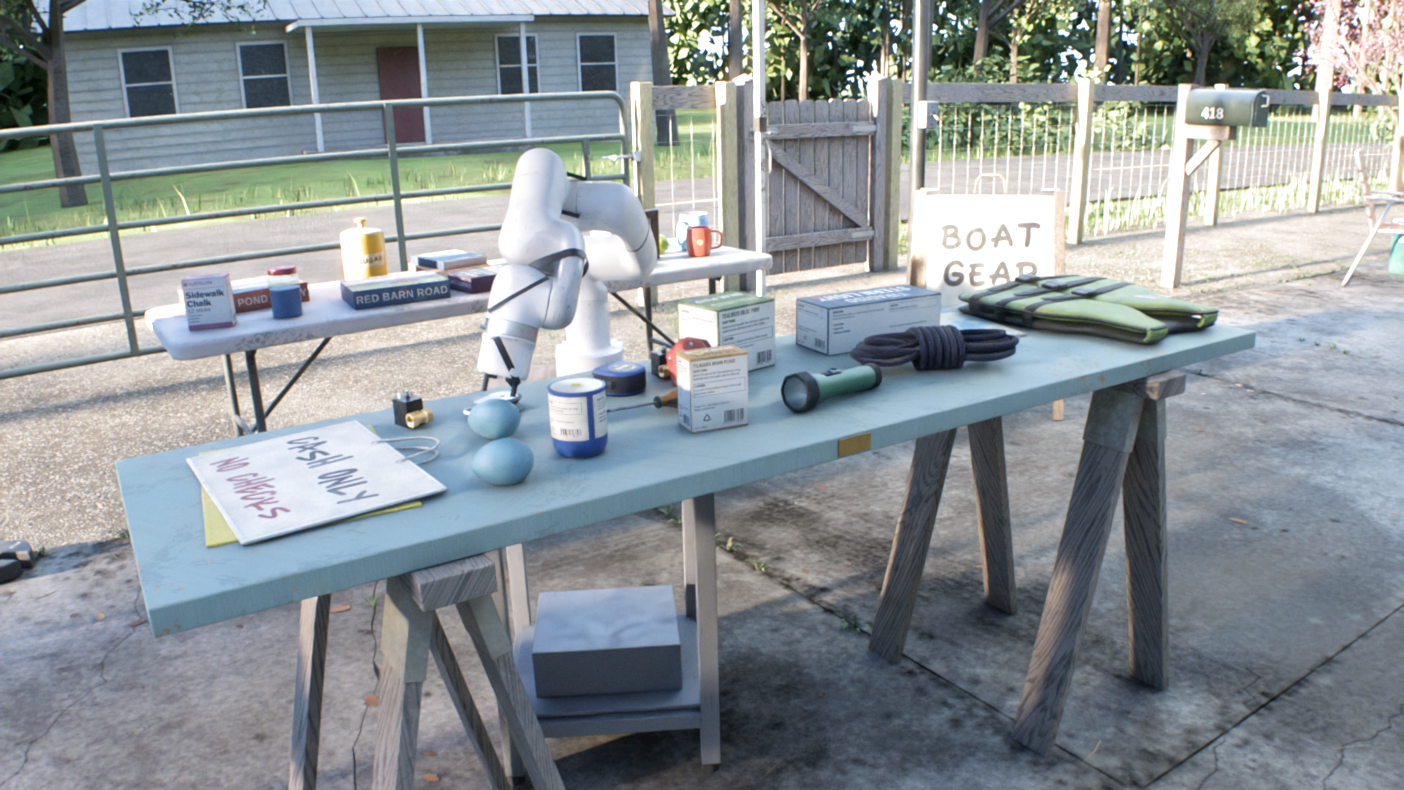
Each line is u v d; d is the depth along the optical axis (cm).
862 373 161.2
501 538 118.7
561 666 195.2
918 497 228.4
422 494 123.4
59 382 499.7
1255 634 239.0
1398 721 201.9
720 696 223.1
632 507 127.7
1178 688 219.0
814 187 673.7
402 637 118.3
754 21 384.9
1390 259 707.2
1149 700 215.2
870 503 323.9
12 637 250.4
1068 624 194.7
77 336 605.8
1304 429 381.1
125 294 464.5
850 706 218.0
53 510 334.2
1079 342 192.3
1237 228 933.8
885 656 235.4
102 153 442.8
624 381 163.6
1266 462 348.6
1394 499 313.6
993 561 250.7
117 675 233.4
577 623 204.5
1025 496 325.8
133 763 200.9
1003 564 247.8
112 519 325.7
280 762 202.0
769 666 234.3
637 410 157.5
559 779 134.2
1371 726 201.0
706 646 188.3
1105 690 219.7
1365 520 299.1
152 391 475.7
